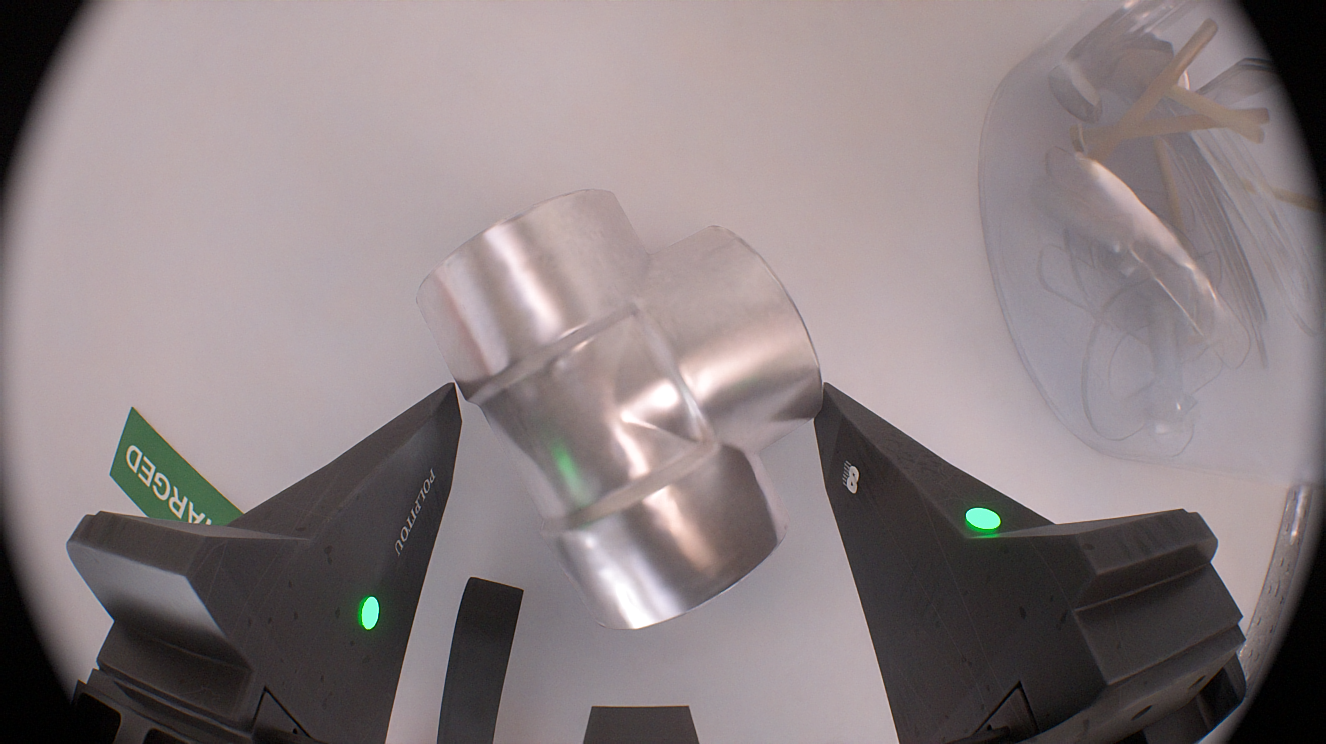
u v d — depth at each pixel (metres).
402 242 0.145
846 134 0.165
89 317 0.127
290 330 0.140
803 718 0.153
